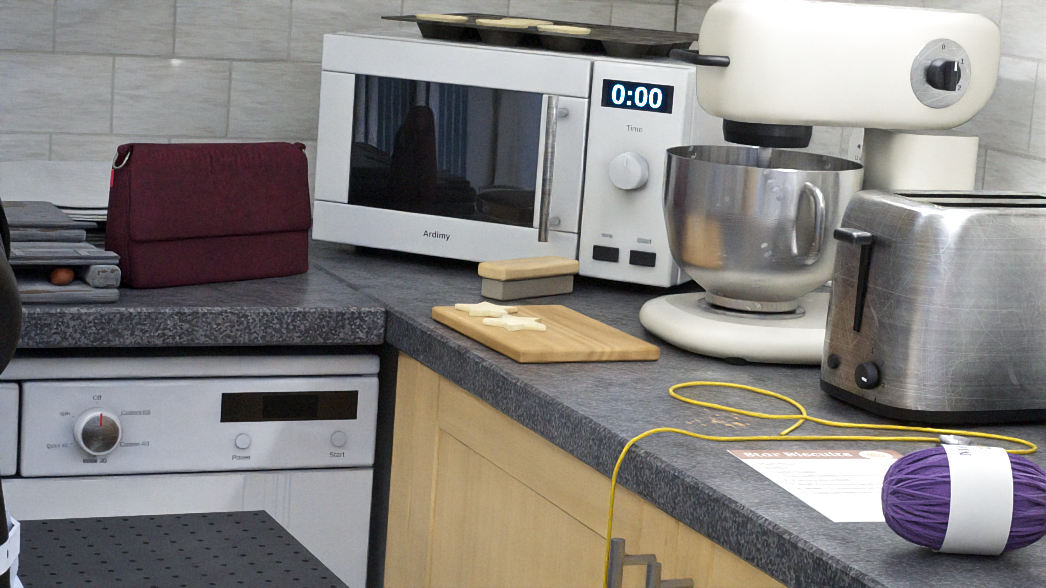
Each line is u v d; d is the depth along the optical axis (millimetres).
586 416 1948
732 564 1742
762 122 2239
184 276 2421
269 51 2924
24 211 2453
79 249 2311
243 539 2101
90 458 2338
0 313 921
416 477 2376
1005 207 2067
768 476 1782
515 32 2667
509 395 2094
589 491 1981
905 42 2260
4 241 968
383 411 2532
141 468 2361
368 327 2385
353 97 2671
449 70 2619
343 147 2683
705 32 2273
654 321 2298
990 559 1595
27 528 2087
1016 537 1582
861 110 2258
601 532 1959
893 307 1992
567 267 2536
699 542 1792
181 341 2310
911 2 2596
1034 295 2010
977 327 1990
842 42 2237
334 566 2469
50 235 2357
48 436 2317
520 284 2490
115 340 2283
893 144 2313
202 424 2378
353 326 2378
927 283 1975
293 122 2954
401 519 2418
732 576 1742
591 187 2572
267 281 2493
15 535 1048
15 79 2807
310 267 2604
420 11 2993
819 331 2237
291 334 2354
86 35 2830
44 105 2826
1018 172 2407
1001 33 2435
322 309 2364
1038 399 2031
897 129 2341
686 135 2538
